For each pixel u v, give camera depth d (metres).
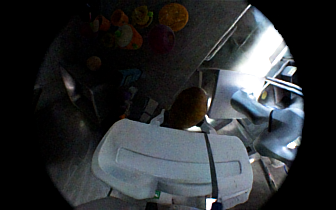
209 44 0.144
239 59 0.596
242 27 0.329
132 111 0.373
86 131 0.266
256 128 0.847
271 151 0.099
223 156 0.057
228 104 0.409
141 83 0.265
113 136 0.062
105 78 0.235
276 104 0.571
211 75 0.849
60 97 0.216
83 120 0.283
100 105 0.232
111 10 0.086
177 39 0.154
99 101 0.215
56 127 0.145
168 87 0.257
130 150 0.057
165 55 0.191
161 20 0.113
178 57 0.188
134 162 0.051
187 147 0.066
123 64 0.223
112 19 0.094
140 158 0.055
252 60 0.524
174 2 0.080
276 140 0.091
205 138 0.072
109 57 0.207
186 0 0.071
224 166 0.051
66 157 0.128
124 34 0.104
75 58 0.197
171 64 0.206
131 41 0.125
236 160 0.052
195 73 0.887
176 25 0.118
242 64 0.617
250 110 0.233
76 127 0.234
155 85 0.261
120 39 0.111
